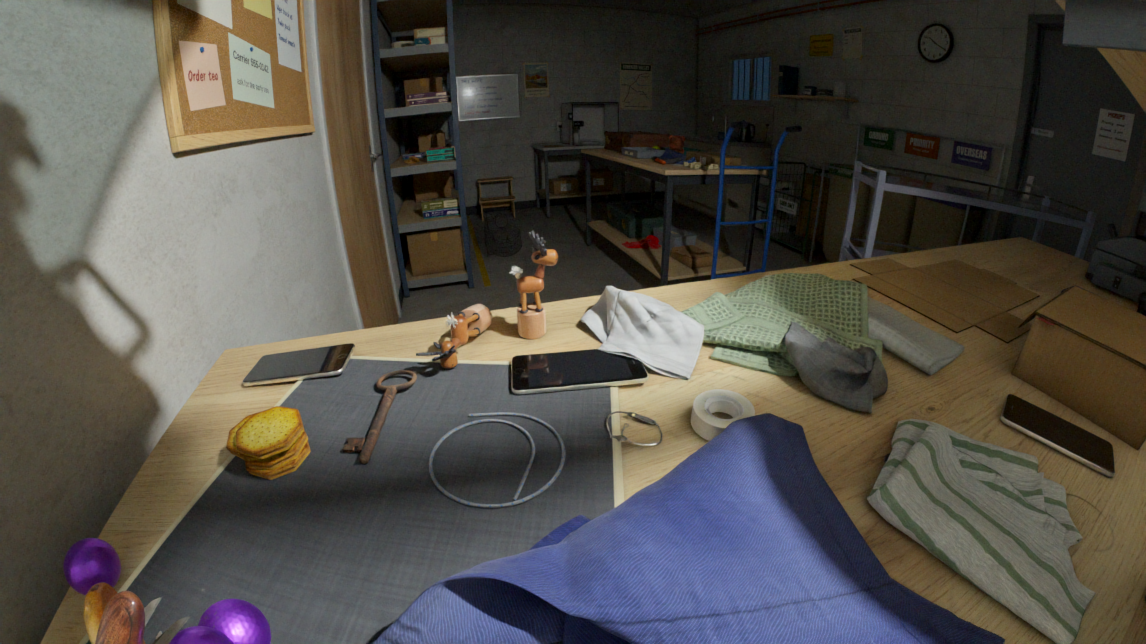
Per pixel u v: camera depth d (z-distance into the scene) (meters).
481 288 3.011
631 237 3.275
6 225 0.186
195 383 0.470
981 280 0.669
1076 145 1.521
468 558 0.248
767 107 4.143
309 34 1.055
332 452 0.331
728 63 4.698
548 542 0.257
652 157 2.619
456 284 3.093
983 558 0.186
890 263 0.755
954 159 2.273
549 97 4.881
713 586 0.202
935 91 2.322
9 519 0.152
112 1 0.278
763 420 0.325
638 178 5.641
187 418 0.359
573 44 4.681
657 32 4.873
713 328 0.505
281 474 0.299
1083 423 0.288
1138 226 0.855
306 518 0.265
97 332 0.296
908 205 2.443
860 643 0.158
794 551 0.232
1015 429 0.306
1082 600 0.142
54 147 0.235
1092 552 0.169
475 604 0.194
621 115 5.219
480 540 0.262
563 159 5.252
